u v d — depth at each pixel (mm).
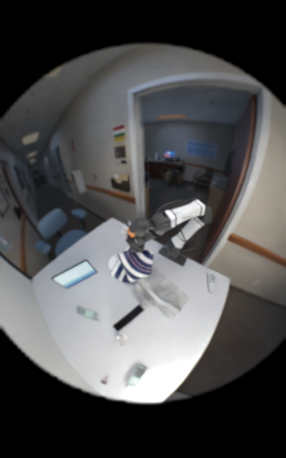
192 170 3955
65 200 3577
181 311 425
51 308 368
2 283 174
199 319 376
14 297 205
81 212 1146
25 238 928
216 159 3111
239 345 468
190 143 3324
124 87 510
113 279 578
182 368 185
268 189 436
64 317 352
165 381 136
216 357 455
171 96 1193
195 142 3191
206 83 276
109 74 414
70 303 427
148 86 438
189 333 328
